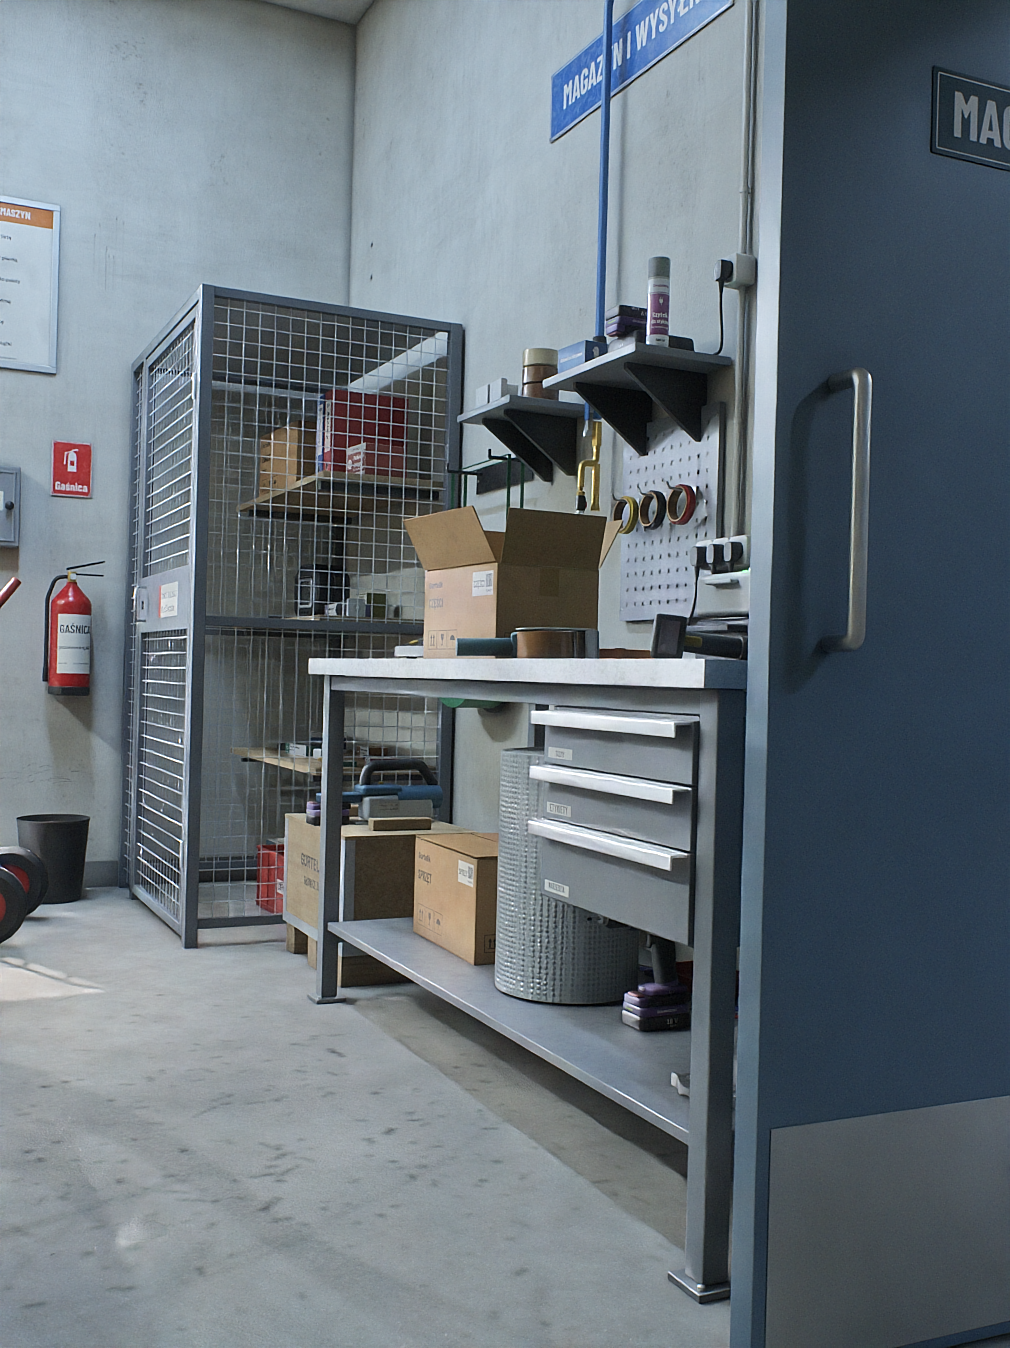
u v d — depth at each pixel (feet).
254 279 17.282
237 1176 7.227
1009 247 5.554
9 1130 7.842
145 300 16.665
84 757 16.402
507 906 8.697
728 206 9.868
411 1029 10.298
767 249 5.156
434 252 15.120
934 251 5.388
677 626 6.585
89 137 16.339
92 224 16.368
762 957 5.079
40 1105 8.300
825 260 5.164
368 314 13.760
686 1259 6.086
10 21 15.917
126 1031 10.028
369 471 14.045
